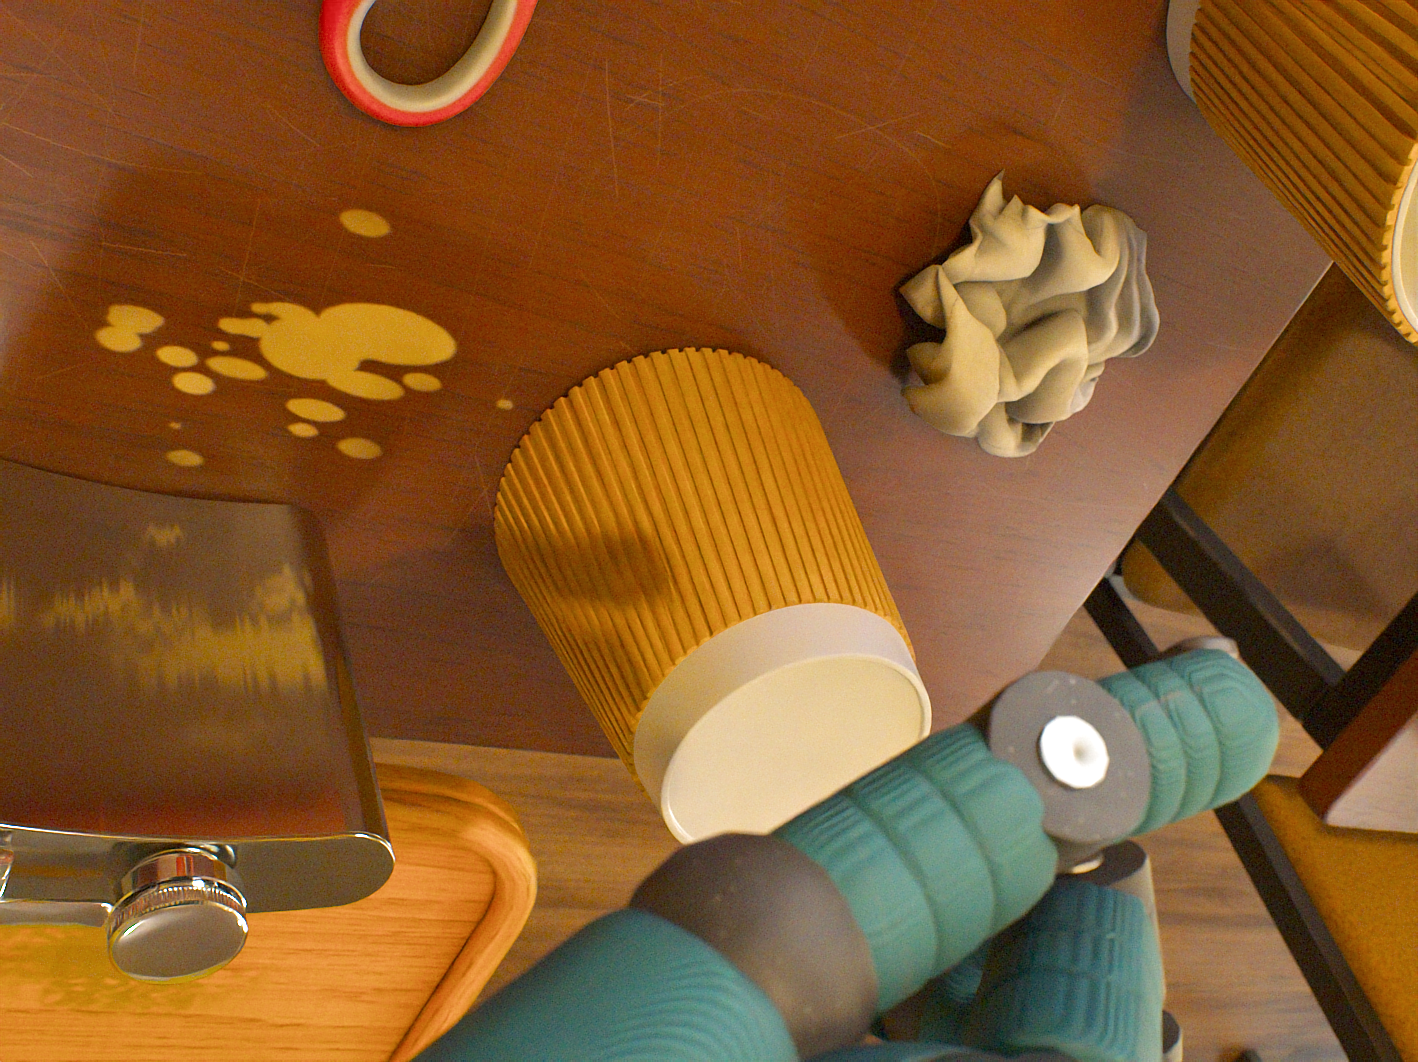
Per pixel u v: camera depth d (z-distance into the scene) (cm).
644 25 33.0
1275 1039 294.5
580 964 10.5
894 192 38.4
